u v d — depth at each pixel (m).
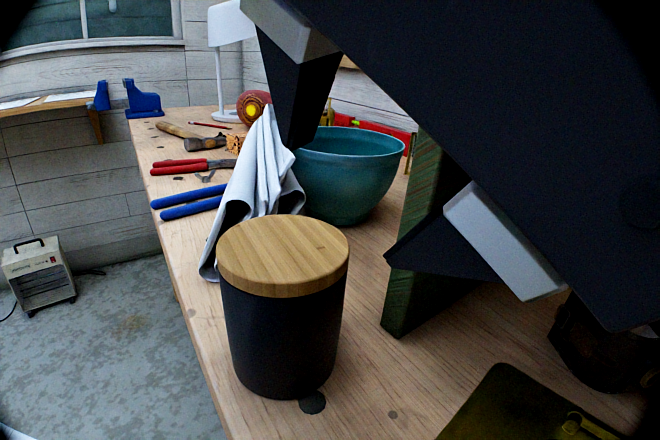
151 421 1.044
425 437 0.192
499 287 0.333
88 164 1.528
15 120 1.267
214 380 0.221
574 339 0.236
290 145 0.106
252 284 0.163
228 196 0.269
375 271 0.347
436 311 0.286
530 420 0.098
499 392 0.108
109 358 1.254
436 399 0.216
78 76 1.339
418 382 0.228
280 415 0.202
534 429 0.096
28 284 1.485
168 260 0.357
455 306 0.304
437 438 0.094
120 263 1.833
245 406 0.205
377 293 0.315
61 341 1.297
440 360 0.247
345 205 0.399
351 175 0.368
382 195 0.417
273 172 0.286
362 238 0.409
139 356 1.280
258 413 0.202
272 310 0.169
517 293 0.062
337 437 0.191
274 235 0.201
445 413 0.207
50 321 1.389
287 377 0.197
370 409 0.208
